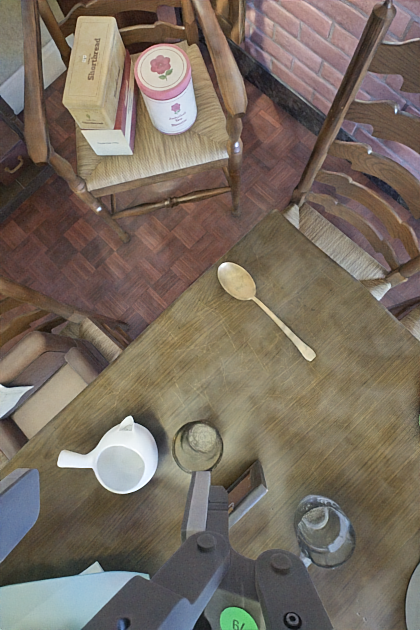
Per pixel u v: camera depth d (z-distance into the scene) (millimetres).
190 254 1454
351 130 1315
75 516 605
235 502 508
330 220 1428
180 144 1031
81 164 1051
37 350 704
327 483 581
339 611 552
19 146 1326
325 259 637
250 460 596
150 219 1491
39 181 1448
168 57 889
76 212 1523
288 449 593
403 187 714
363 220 879
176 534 588
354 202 1431
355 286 625
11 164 1356
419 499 566
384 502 570
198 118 1042
